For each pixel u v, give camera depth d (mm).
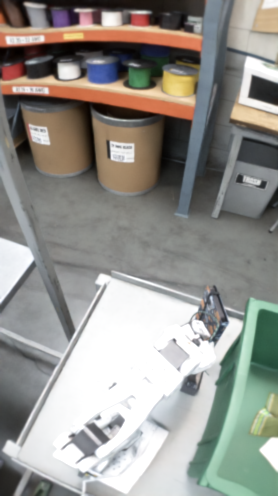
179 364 343
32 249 649
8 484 1038
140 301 708
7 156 464
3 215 2089
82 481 453
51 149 2182
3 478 1049
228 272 1809
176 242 1960
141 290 728
